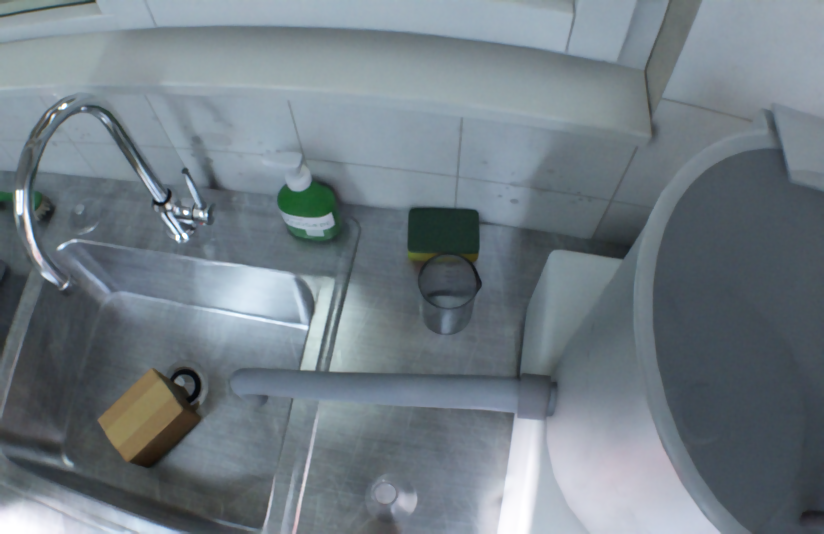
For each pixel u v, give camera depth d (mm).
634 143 558
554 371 537
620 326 325
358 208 829
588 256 593
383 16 564
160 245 810
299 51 600
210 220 768
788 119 339
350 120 660
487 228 810
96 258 867
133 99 670
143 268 864
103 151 798
